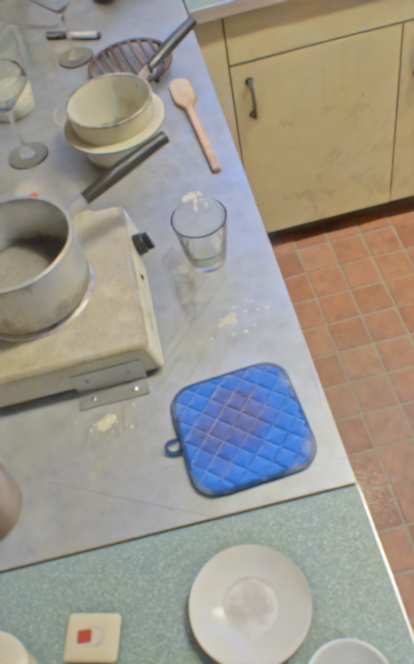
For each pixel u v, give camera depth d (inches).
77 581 32.99
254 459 34.76
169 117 53.28
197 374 38.88
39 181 51.21
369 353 78.72
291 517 33.17
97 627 31.28
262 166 78.51
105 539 34.01
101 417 38.21
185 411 37.05
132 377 38.96
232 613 30.82
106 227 42.92
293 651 29.06
